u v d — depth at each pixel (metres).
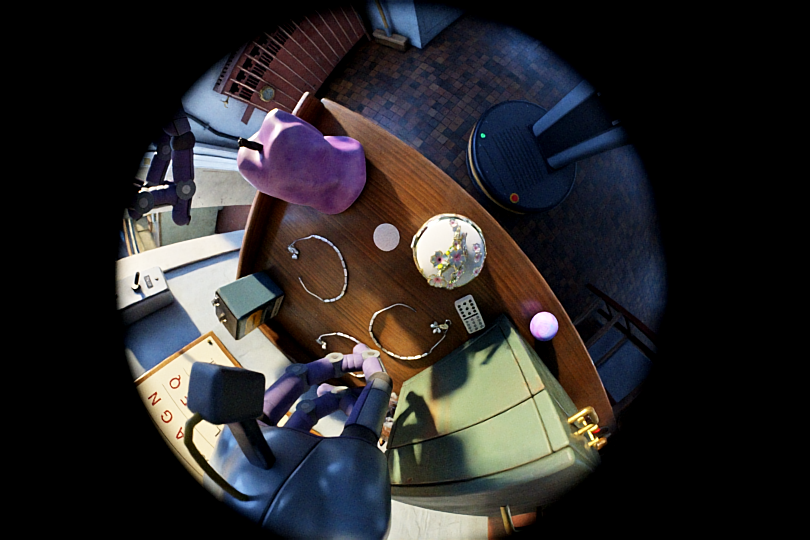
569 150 0.403
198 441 0.098
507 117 0.557
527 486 0.055
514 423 0.090
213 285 0.265
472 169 0.760
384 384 0.125
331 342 0.286
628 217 0.627
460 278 0.148
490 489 0.063
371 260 0.219
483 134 0.620
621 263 0.743
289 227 0.233
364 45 0.691
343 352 0.287
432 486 0.091
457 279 0.142
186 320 0.187
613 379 0.566
